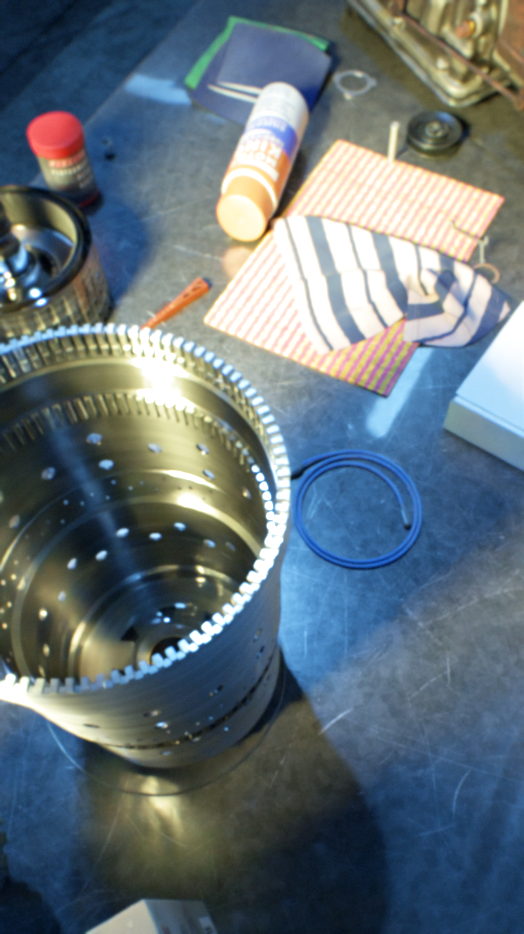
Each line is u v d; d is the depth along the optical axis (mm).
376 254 1011
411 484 876
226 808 727
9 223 866
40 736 755
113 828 719
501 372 876
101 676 395
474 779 740
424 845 715
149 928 437
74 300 899
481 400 859
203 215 1062
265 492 516
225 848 712
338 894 696
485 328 976
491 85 1018
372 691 777
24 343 488
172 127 1139
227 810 726
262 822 722
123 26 2736
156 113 1153
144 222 1055
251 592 416
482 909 692
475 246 1041
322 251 1026
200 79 1158
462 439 907
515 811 728
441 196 1076
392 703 772
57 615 711
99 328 493
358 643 798
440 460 895
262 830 719
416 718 765
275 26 1246
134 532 718
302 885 699
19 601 632
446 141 1107
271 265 1018
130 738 555
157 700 458
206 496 656
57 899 693
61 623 724
